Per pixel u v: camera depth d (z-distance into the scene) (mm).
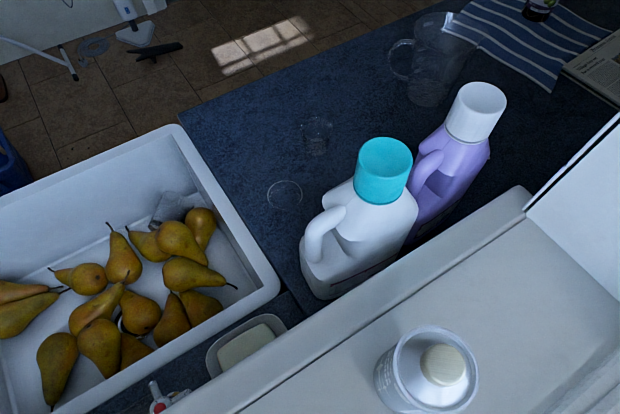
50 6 2127
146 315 751
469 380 246
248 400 327
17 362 772
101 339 702
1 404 709
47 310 823
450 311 363
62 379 720
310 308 585
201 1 2507
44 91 2104
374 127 764
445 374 226
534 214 405
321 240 455
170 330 727
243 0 2510
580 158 347
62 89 2111
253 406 324
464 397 242
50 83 2135
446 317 360
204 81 2136
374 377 331
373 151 378
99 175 758
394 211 423
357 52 875
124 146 760
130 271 805
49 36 2238
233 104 797
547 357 343
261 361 342
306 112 784
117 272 794
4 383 745
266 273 627
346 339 355
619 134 291
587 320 359
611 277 362
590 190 335
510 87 817
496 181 698
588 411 304
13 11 2053
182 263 774
